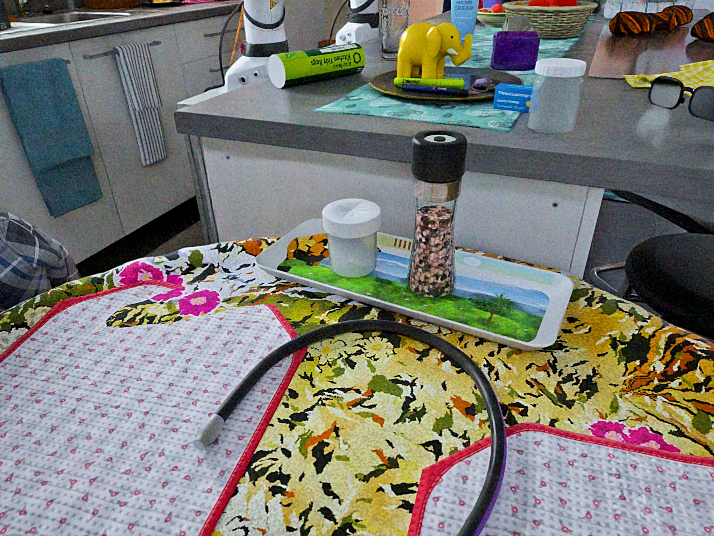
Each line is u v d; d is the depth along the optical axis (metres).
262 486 0.413
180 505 0.398
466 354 0.542
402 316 0.601
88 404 0.493
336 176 0.796
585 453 0.432
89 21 1.809
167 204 2.246
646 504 0.391
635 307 0.578
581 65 0.635
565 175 0.629
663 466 0.419
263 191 0.871
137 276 0.668
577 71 0.635
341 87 0.949
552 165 0.630
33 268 0.655
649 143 0.641
